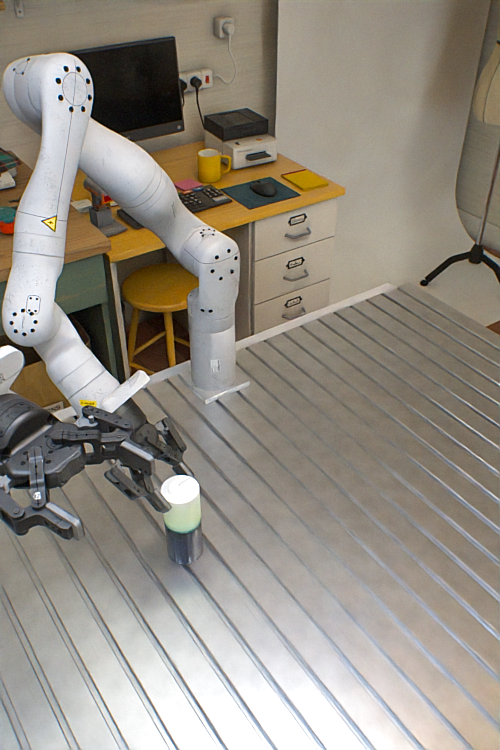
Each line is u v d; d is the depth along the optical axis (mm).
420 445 1316
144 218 1135
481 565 1101
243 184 2447
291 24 2639
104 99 2367
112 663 971
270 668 965
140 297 2409
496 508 1194
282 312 2610
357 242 3421
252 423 1364
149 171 1081
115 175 1060
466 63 3263
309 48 2739
